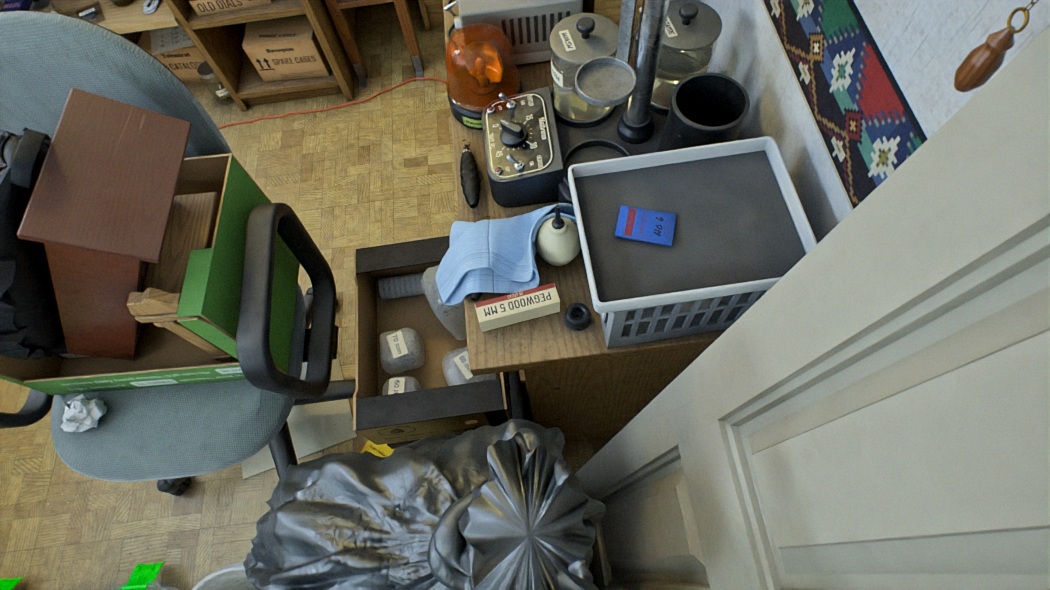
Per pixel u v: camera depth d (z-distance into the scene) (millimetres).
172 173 737
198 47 1726
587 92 669
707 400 587
